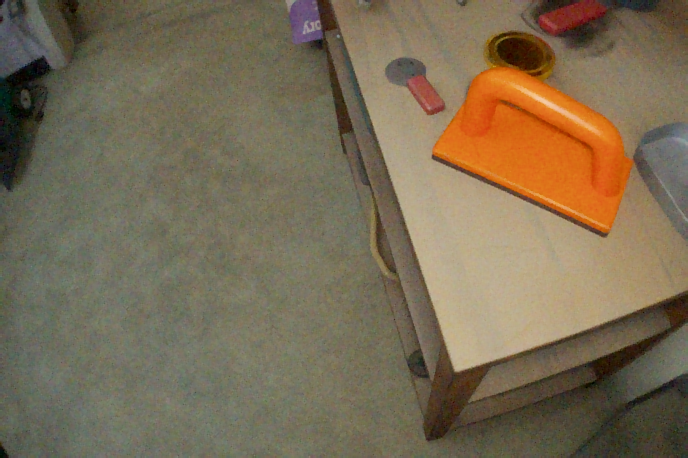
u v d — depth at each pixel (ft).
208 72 5.308
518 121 1.304
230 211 4.364
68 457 3.224
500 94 1.105
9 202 4.568
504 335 1.066
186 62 5.430
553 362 2.183
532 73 1.416
